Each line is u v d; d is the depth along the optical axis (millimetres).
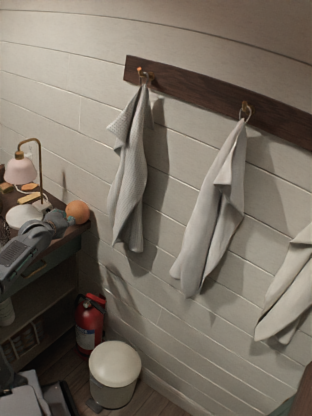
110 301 1461
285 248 806
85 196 1228
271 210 787
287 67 611
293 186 724
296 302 747
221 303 1034
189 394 1433
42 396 979
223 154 721
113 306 1465
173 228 1020
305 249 710
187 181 909
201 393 1365
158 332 1335
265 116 678
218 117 766
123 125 826
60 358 1653
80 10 856
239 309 997
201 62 725
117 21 803
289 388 1010
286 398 1041
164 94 828
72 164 1195
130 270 1257
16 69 1169
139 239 1083
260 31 607
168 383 1501
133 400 1530
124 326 1489
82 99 1017
